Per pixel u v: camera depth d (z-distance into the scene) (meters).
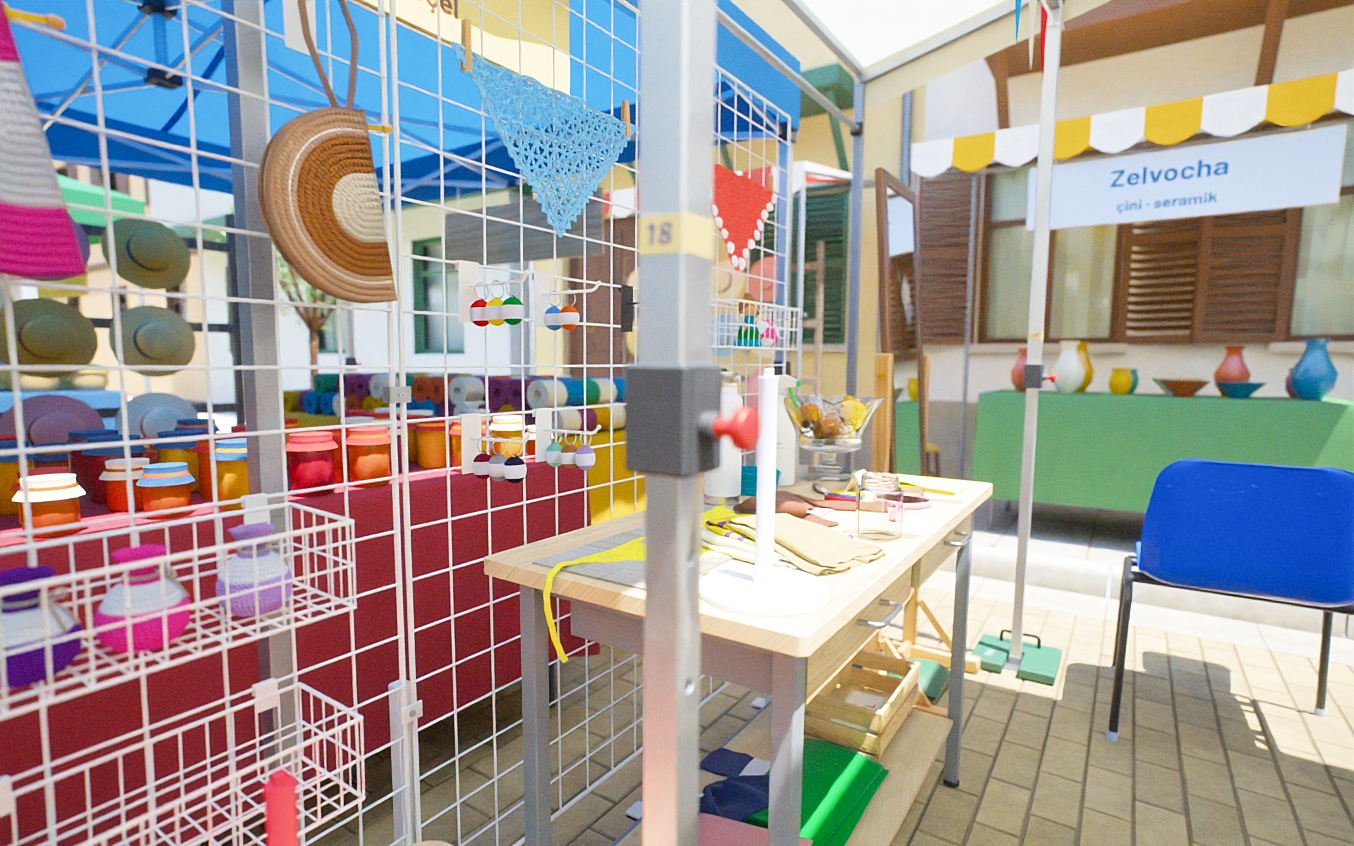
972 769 1.733
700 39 0.472
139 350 3.063
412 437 1.833
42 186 0.565
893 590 1.080
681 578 0.502
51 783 0.642
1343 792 1.667
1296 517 1.646
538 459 1.145
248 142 0.803
